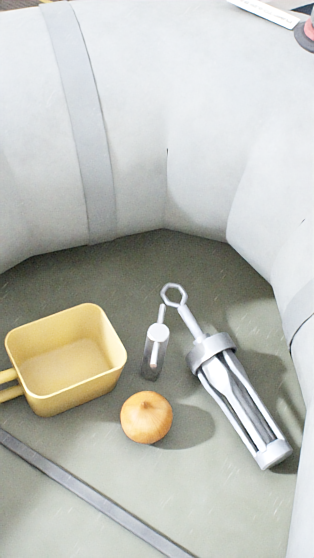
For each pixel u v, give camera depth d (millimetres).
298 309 887
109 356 1039
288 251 916
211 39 927
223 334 1026
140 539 914
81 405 1017
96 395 1012
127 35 926
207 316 1135
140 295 1145
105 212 978
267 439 977
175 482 964
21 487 937
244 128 914
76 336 1066
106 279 1156
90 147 913
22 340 1007
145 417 948
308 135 884
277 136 901
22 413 1000
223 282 1180
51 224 971
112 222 1003
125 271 1171
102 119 909
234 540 926
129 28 932
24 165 904
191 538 922
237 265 1205
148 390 1044
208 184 957
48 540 900
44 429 989
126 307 1128
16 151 895
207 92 915
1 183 899
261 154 914
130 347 1084
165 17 943
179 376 1064
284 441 966
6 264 1004
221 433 1015
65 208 954
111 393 1034
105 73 908
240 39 928
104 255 1186
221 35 931
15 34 919
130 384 1046
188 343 1100
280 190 906
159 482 962
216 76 914
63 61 901
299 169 888
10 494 930
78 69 902
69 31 922
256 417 994
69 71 900
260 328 1132
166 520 932
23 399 1013
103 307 1123
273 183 910
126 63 913
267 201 922
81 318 1039
